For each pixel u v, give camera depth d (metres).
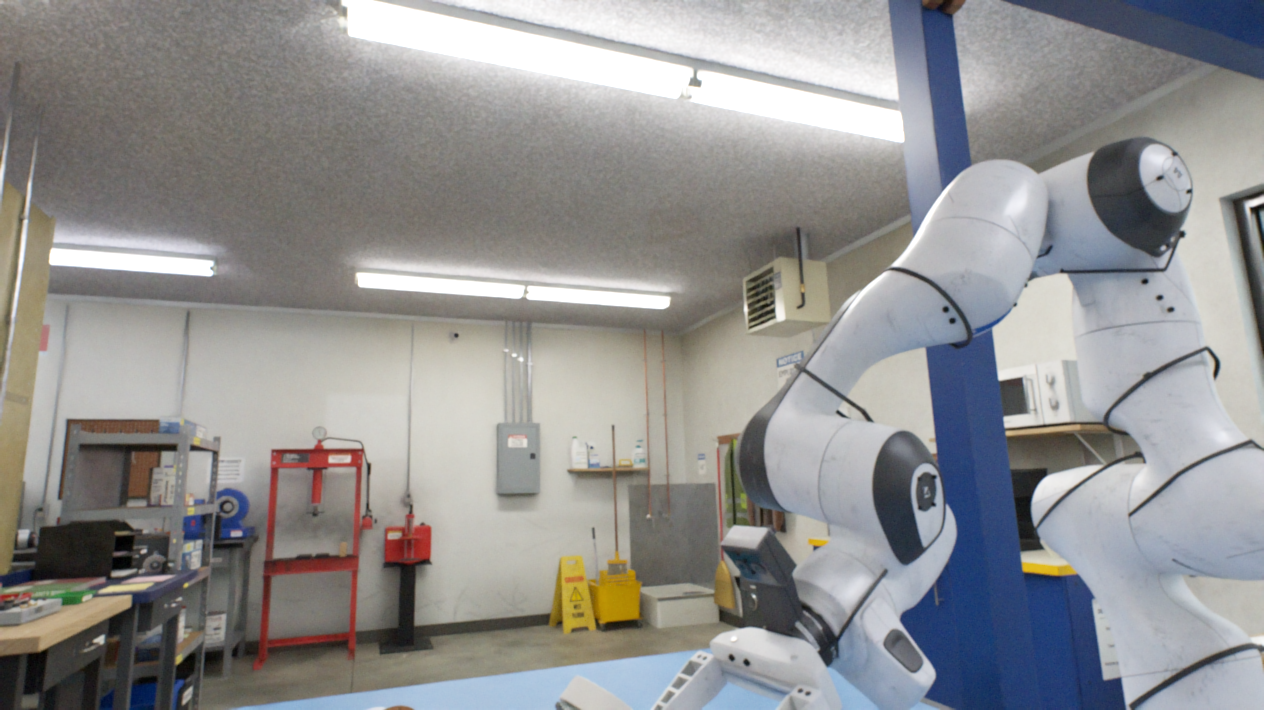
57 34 2.256
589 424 6.451
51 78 2.492
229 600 4.618
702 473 6.373
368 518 5.255
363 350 5.850
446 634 5.681
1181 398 0.651
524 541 6.045
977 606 1.225
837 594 0.527
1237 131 2.490
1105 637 2.487
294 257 4.462
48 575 2.668
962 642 1.253
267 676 4.547
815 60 2.501
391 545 5.398
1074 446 3.022
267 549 5.058
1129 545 0.671
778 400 0.652
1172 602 0.666
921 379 3.878
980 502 1.231
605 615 5.684
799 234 4.144
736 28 2.312
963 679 1.248
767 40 2.380
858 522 0.545
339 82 2.561
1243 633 0.637
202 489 5.253
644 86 2.470
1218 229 2.535
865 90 2.703
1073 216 0.658
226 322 5.515
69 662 1.911
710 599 5.913
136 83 2.535
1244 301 2.481
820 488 0.562
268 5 2.146
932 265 0.620
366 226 3.968
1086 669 2.430
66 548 2.702
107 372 5.170
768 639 0.526
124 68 2.444
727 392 5.987
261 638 4.946
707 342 6.381
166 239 4.090
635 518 6.440
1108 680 2.457
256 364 5.539
